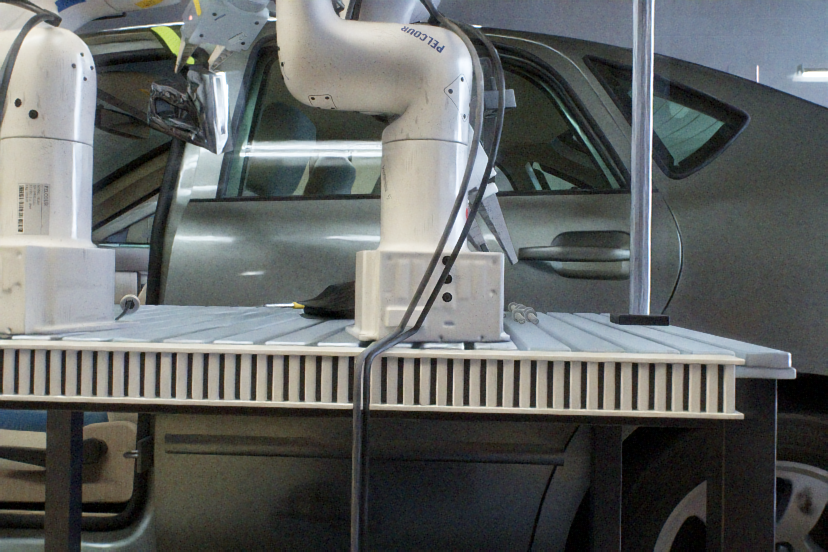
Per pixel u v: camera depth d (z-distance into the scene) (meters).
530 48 1.607
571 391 0.589
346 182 2.616
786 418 1.347
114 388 0.609
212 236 1.427
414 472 1.358
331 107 0.709
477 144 0.585
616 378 0.590
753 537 0.619
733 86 1.568
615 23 9.145
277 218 1.444
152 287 1.525
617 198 1.440
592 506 1.216
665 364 0.585
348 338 0.678
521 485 1.347
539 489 1.343
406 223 0.690
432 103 0.689
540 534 1.357
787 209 1.387
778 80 9.034
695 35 9.092
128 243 3.443
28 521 1.535
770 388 0.619
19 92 0.709
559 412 0.588
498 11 9.223
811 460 1.350
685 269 1.362
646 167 0.962
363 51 0.679
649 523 1.359
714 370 0.583
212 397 0.604
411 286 0.645
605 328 0.872
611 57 1.599
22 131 0.708
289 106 1.827
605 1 9.154
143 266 3.503
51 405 0.653
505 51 1.601
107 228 3.296
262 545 1.401
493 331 0.658
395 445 1.350
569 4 9.177
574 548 1.478
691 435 1.359
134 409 0.649
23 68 0.709
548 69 1.551
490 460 1.341
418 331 0.646
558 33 9.181
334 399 0.602
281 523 1.389
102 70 1.981
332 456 1.360
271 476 1.376
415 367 0.599
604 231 1.394
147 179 2.983
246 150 1.572
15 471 1.681
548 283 1.364
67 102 0.721
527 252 1.360
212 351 0.604
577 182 2.964
